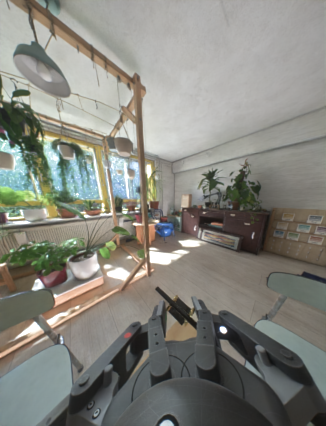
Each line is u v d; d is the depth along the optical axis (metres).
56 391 0.295
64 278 0.983
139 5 0.526
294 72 0.814
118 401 0.052
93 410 0.053
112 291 0.969
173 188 3.050
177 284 1.079
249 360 0.075
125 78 0.741
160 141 1.788
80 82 0.871
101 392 0.060
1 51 0.684
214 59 0.733
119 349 0.079
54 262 0.926
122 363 0.076
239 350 0.082
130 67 0.774
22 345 0.636
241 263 1.412
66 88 0.619
